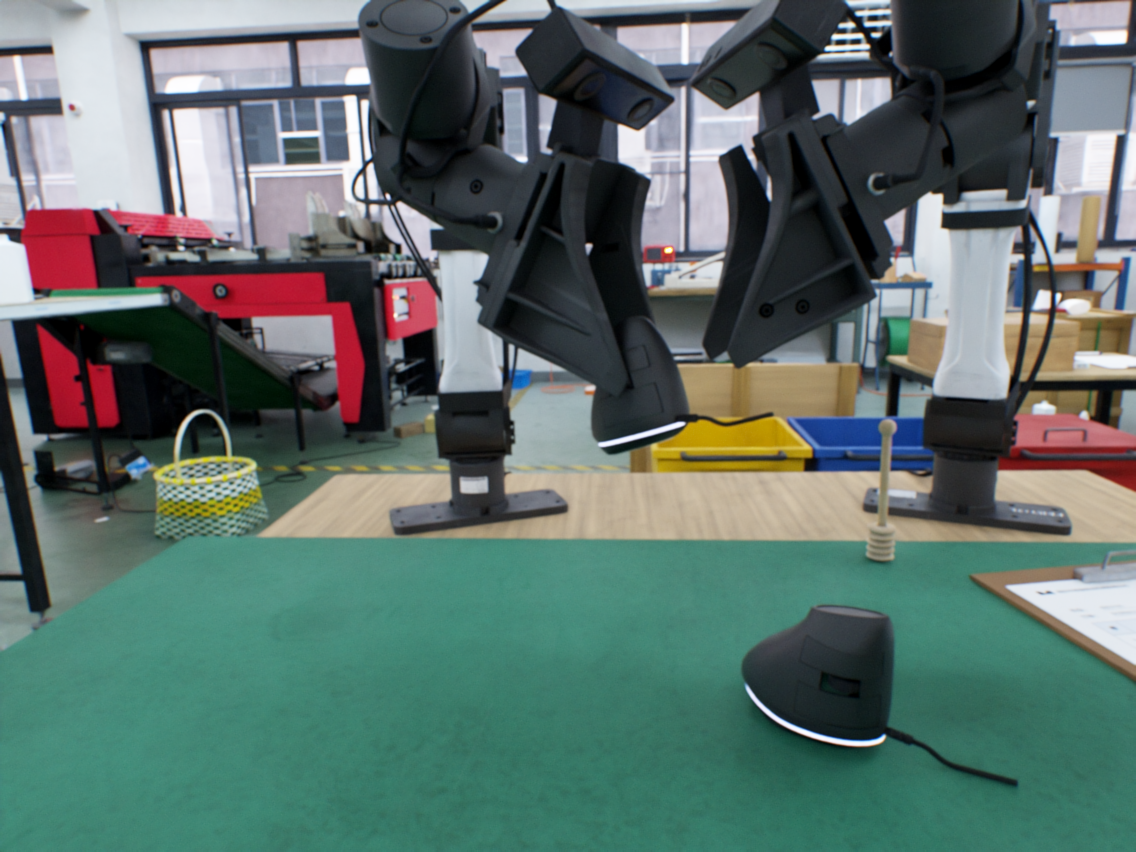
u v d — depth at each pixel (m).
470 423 0.776
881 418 2.296
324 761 0.353
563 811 0.317
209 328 3.120
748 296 0.391
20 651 0.464
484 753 0.356
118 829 0.313
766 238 0.386
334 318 4.323
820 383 2.608
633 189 0.429
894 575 0.542
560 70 0.336
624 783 0.333
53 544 2.884
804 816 0.310
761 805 0.317
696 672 0.421
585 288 0.376
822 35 0.333
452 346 0.758
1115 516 0.794
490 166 0.411
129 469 3.310
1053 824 0.303
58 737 0.376
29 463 4.148
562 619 0.488
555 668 0.429
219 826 0.313
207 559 0.605
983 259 0.676
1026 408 4.278
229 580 0.563
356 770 0.346
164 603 0.526
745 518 0.817
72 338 3.209
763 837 0.300
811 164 0.361
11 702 0.408
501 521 0.825
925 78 0.376
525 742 0.363
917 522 0.791
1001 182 0.646
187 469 3.082
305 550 0.619
